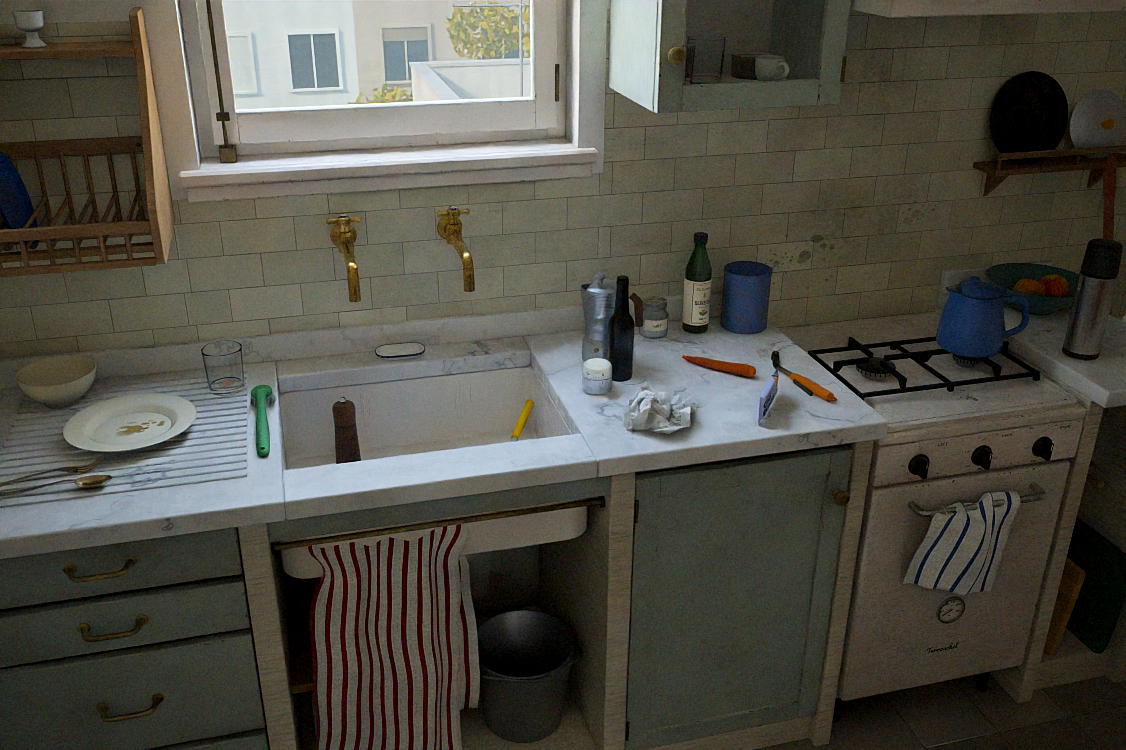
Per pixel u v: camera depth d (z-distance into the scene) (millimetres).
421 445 2375
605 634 2156
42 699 1867
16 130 2001
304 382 2257
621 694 2226
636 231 2430
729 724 2358
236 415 2061
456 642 2124
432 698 2096
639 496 2033
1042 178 2670
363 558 1967
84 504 1772
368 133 2241
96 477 1826
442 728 2188
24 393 2048
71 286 2145
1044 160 2610
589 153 2295
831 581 2261
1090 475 2495
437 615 2057
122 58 1999
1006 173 2526
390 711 2085
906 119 2498
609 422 2053
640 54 2053
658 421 2014
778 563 2210
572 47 2273
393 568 1960
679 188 2415
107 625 1841
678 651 2237
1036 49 2513
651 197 2405
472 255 2347
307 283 2273
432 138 2321
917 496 2213
